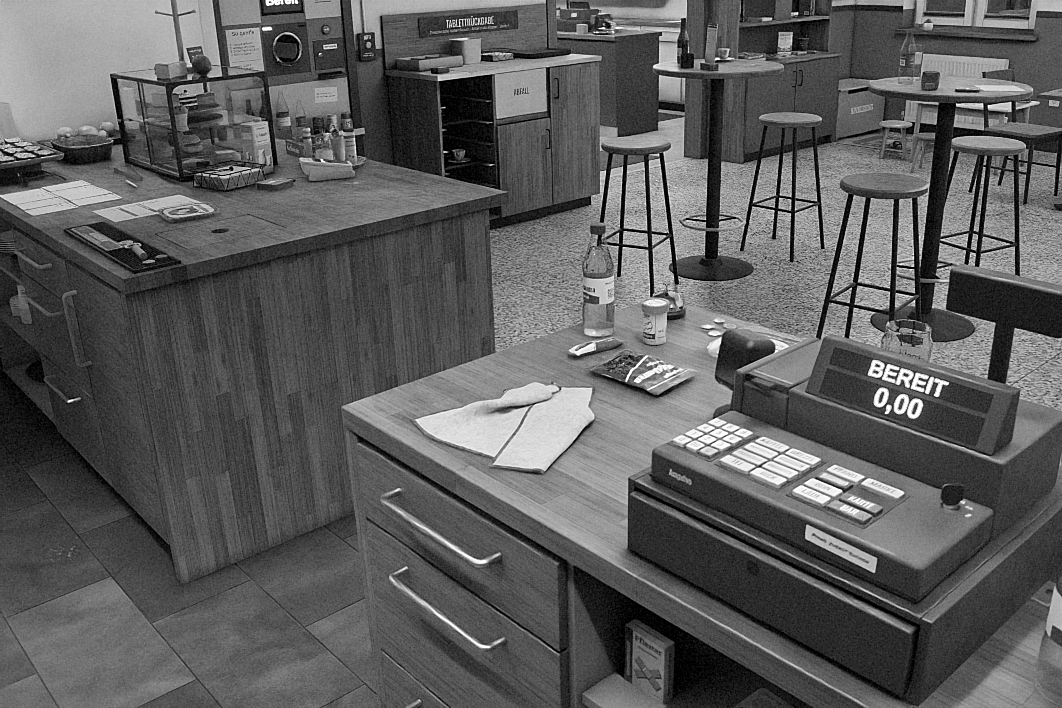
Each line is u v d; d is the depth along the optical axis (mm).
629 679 1460
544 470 1466
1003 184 7112
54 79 4409
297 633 2587
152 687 2401
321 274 2838
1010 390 1051
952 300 1171
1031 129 6593
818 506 1073
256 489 2882
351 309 2938
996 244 5704
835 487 1106
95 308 2710
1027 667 1038
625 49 9003
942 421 1092
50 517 3164
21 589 2795
